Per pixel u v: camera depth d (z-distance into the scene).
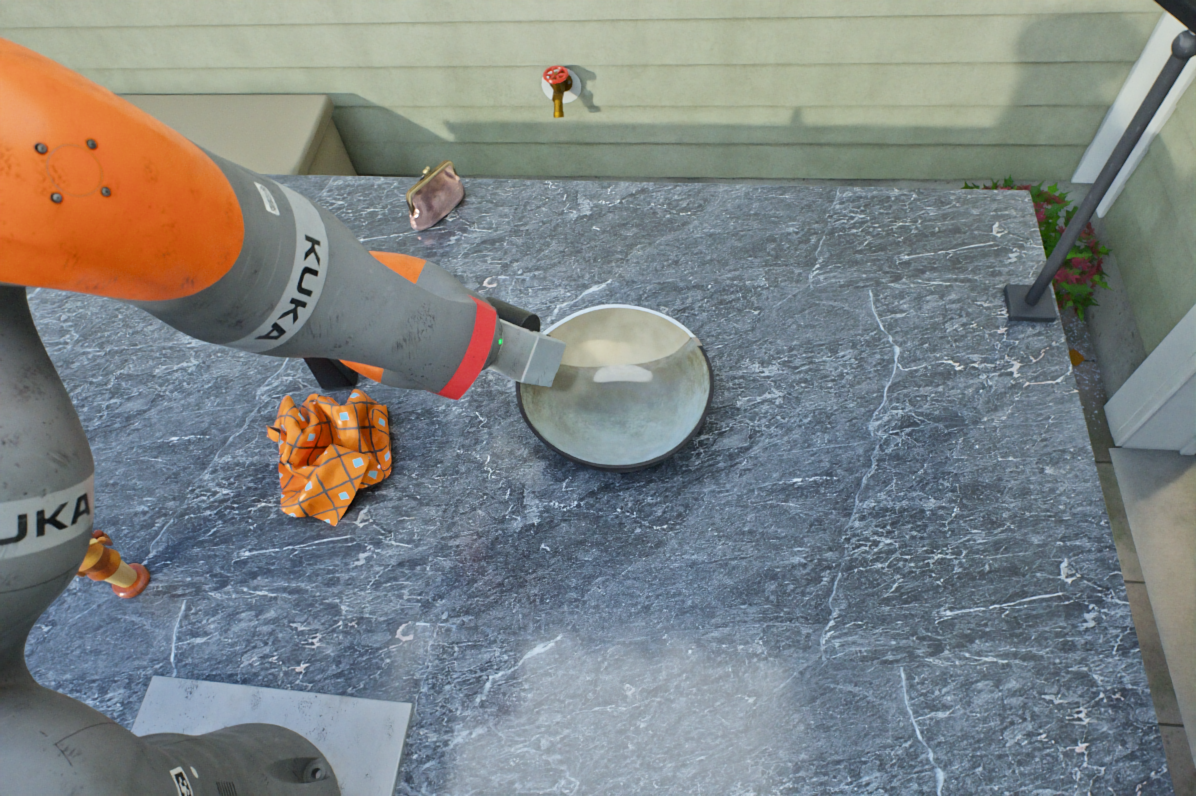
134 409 1.135
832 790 0.809
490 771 0.843
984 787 0.800
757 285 1.169
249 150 1.863
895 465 0.997
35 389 0.459
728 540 0.961
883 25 1.721
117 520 1.041
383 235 1.283
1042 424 1.012
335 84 1.992
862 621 0.897
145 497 1.056
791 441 1.027
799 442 1.025
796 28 1.746
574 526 0.986
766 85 1.873
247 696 0.897
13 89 0.368
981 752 0.817
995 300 1.121
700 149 2.055
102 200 0.399
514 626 0.925
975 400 1.038
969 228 1.196
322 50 1.910
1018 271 1.146
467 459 1.049
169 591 0.981
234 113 1.943
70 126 0.383
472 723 0.871
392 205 1.319
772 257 1.195
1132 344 1.860
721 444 1.032
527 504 1.007
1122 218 1.921
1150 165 1.814
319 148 1.947
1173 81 0.795
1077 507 0.949
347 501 1.007
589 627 0.918
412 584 0.962
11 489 0.431
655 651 0.897
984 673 0.858
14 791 0.459
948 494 0.971
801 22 1.734
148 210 0.424
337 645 0.929
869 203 1.239
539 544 0.977
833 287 1.156
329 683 0.906
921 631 0.886
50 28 1.936
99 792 0.489
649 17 1.753
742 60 1.821
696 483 1.005
